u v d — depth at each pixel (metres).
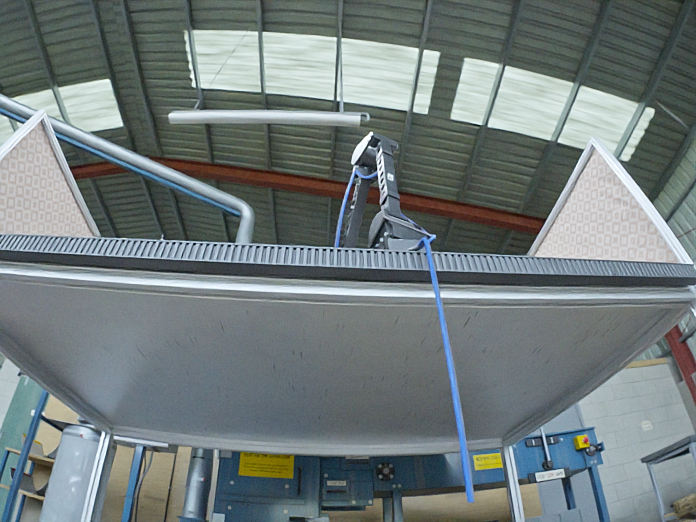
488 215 7.077
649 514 3.623
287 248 0.650
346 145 6.927
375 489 1.872
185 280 0.633
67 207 1.261
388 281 0.663
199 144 7.474
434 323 0.791
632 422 4.579
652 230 0.888
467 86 5.656
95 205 8.500
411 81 5.830
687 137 5.129
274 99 6.472
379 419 1.276
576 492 3.956
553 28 4.683
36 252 0.596
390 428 1.366
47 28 5.328
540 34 4.775
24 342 0.919
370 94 6.101
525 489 2.794
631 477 4.015
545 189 6.754
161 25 5.663
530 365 0.978
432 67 5.554
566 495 2.103
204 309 0.752
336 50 5.492
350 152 7.064
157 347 0.886
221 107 6.754
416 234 0.776
